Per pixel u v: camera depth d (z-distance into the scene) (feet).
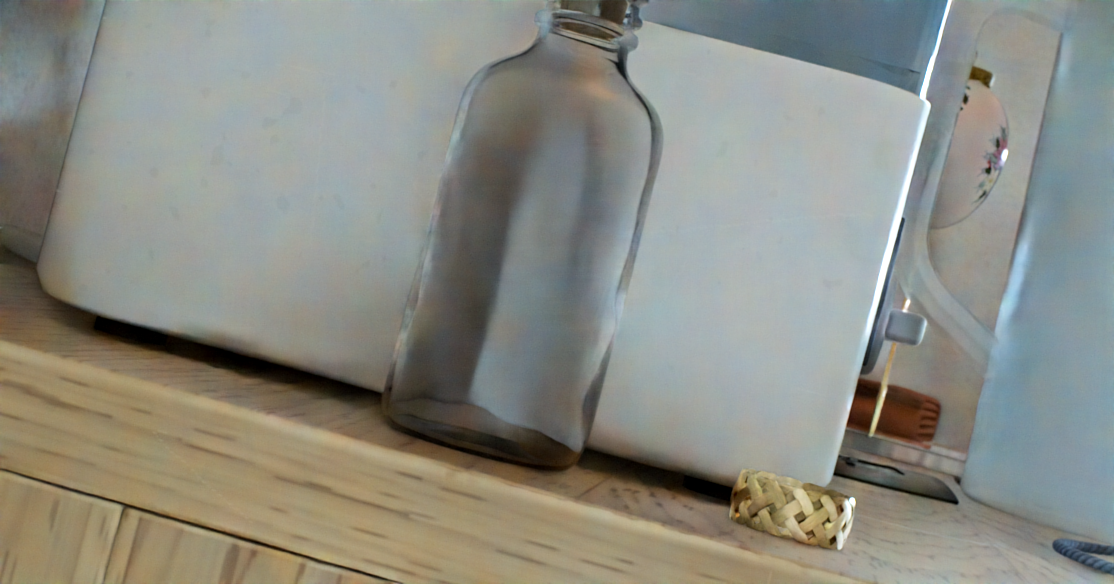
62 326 1.380
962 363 4.442
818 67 1.347
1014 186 4.438
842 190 1.347
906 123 1.362
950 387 4.444
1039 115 4.436
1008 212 4.438
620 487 1.283
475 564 1.144
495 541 1.143
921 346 4.453
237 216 1.371
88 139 1.389
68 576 1.171
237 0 1.373
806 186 1.347
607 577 1.135
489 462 1.220
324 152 1.368
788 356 1.347
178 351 1.427
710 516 1.249
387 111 1.366
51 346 1.219
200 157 1.373
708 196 1.351
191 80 1.374
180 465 1.165
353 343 1.365
